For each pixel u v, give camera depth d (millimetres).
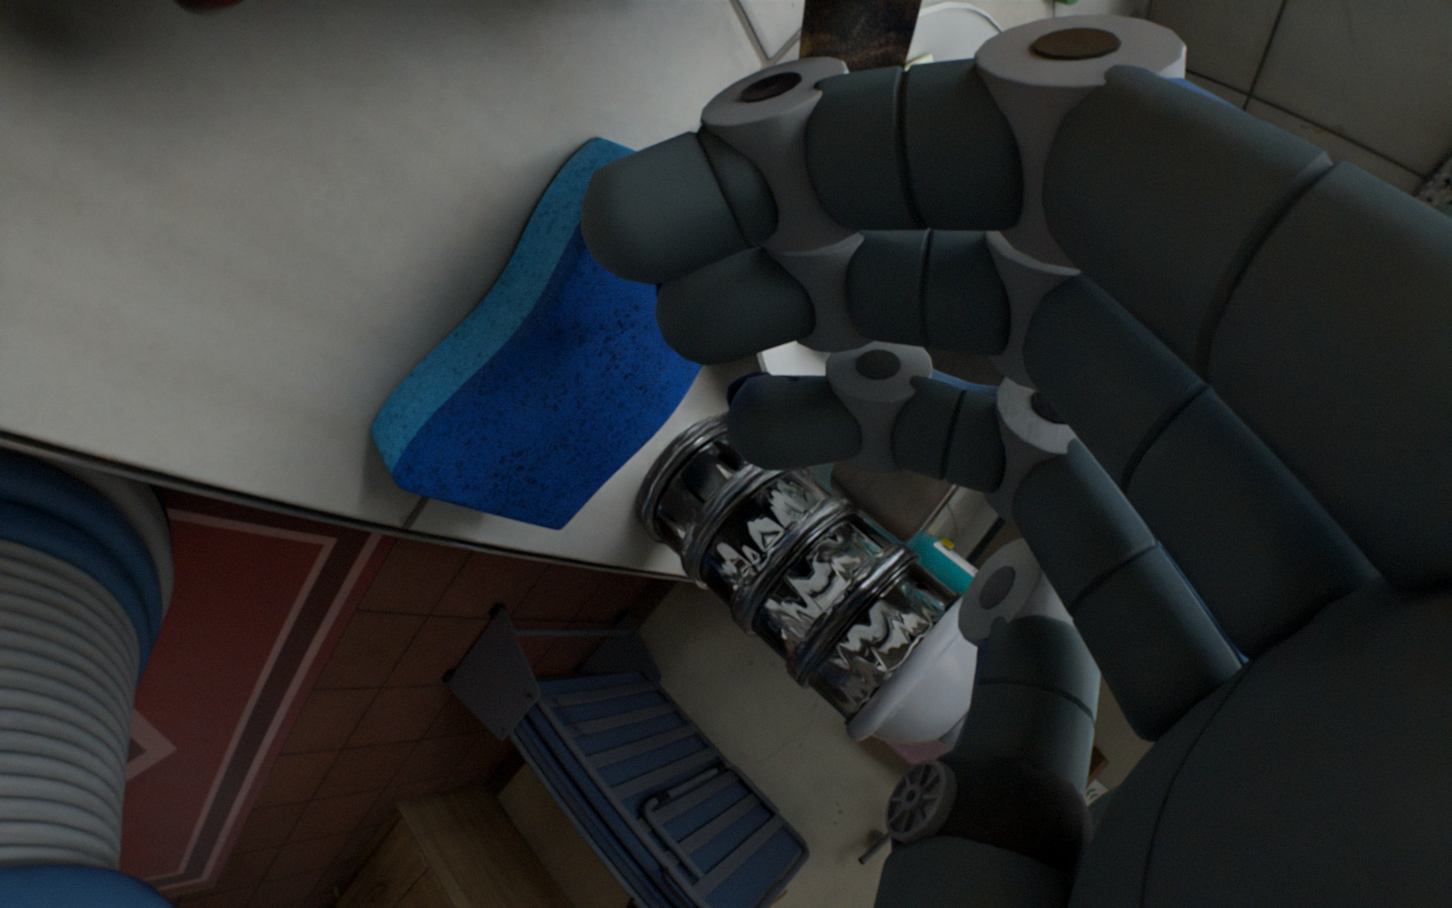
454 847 1769
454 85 106
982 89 60
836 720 1738
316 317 114
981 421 115
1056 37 58
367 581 1158
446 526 180
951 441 118
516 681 1457
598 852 1233
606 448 173
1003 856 74
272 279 102
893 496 823
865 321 109
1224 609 57
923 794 91
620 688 1768
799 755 1749
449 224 125
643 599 2134
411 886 1621
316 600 1075
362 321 123
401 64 96
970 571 803
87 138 63
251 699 1061
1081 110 51
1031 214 68
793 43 161
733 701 1893
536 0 106
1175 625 75
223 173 83
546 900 1813
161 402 95
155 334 88
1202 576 60
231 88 76
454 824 1866
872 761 1652
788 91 77
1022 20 238
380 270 119
